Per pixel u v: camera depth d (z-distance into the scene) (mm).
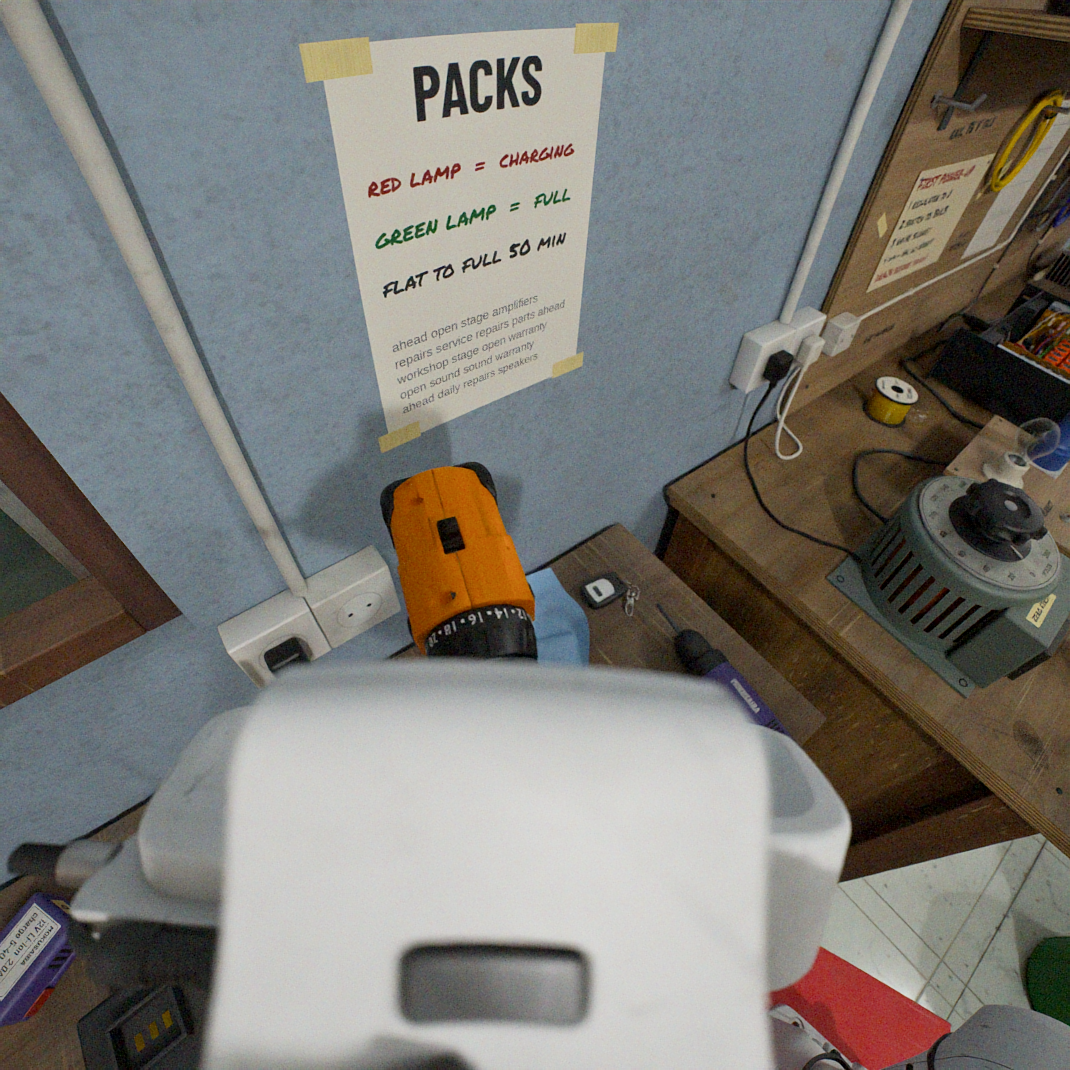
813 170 629
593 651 757
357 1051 54
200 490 413
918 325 1255
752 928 59
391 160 342
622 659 751
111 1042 414
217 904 117
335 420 456
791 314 796
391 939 55
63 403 308
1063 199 1309
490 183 397
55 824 536
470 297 458
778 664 1007
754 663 751
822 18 475
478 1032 55
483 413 564
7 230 242
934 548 669
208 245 308
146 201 272
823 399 1111
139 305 304
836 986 551
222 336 350
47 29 201
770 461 982
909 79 623
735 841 59
